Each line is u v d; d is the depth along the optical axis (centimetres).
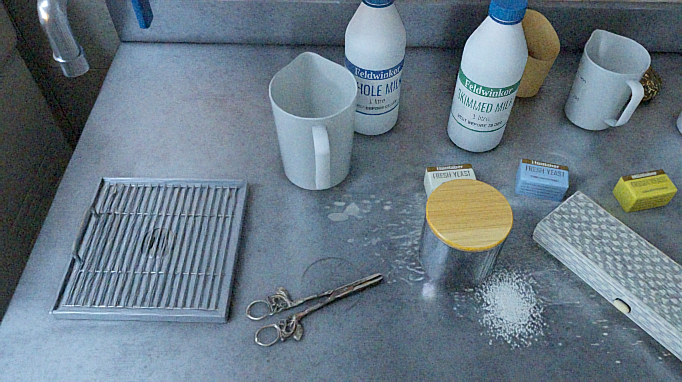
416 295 70.6
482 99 76.7
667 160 84.6
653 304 65.7
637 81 79.0
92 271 70.8
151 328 67.8
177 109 90.7
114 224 75.7
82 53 49.5
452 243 63.2
